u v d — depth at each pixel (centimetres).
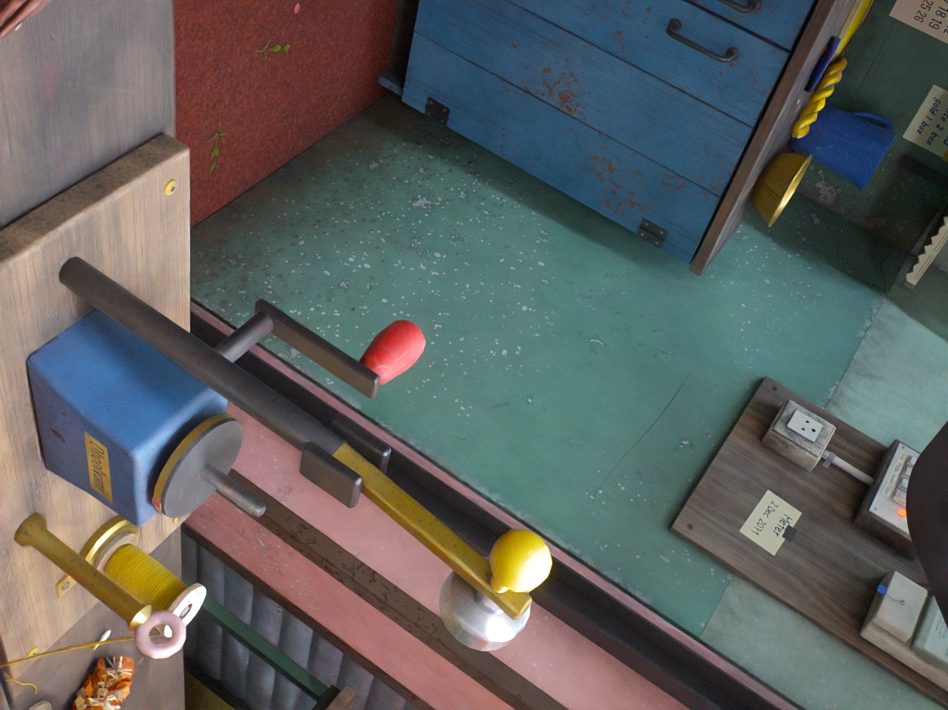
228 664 249.1
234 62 177.3
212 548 174.3
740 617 160.7
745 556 166.8
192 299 183.0
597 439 178.5
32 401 47.8
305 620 169.6
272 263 191.7
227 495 47.8
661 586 161.7
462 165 220.5
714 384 192.1
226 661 249.0
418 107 220.4
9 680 64.7
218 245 192.2
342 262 195.1
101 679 74.1
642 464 176.8
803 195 236.1
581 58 191.7
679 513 170.1
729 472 177.5
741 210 203.4
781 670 155.9
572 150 204.5
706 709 146.8
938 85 206.1
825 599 164.2
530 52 197.1
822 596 164.5
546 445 175.7
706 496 173.3
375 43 215.5
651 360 193.2
